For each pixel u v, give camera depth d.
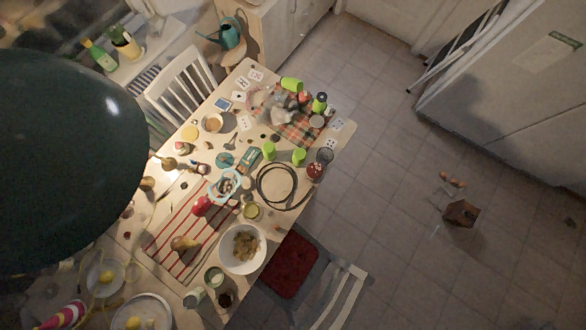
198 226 1.079
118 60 1.247
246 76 1.332
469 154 1.998
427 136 2.043
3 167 0.235
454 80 1.595
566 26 1.082
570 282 1.711
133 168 0.328
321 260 1.308
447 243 1.778
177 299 0.992
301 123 1.246
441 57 1.853
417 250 1.760
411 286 1.686
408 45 2.333
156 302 0.963
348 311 0.814
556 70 1.230
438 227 1.810
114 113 0.314
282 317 1.617
